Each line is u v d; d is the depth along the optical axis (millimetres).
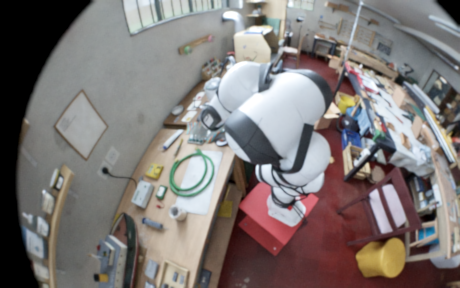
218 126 548
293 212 751
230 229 1191
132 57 403
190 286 479
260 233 1344
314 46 3158
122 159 603
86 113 288
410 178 1194
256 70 229
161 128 877
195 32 744
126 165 642
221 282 1132
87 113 294
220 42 1140
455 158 650
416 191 1212
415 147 931
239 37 968
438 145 895
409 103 1387
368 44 2660
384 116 1098
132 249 421
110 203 544
